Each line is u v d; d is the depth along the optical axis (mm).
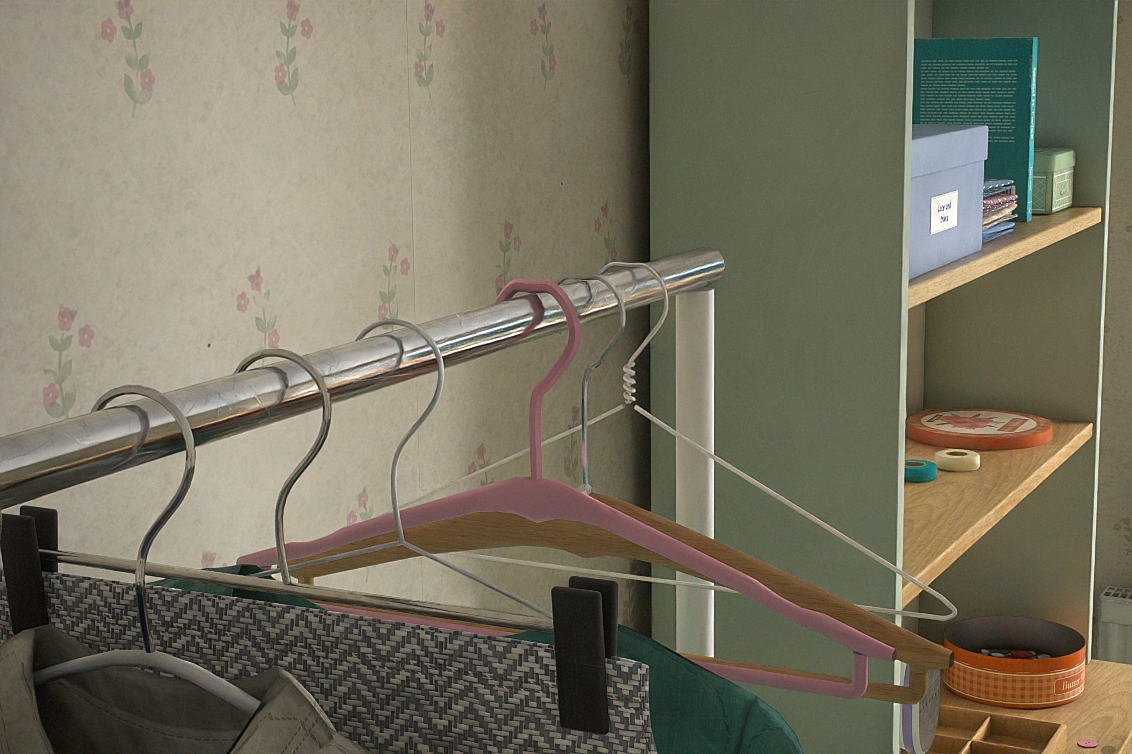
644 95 1776
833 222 1672
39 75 1062
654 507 1802
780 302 1707
